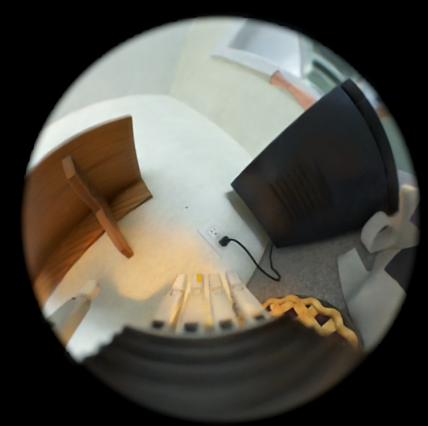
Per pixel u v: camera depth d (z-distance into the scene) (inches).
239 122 19.19
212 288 3.16
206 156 15.16
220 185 14.35
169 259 8.18
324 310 2.17
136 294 5.41
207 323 7.28
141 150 9.47
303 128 3.54
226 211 13.30
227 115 19.22
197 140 15.72
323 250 6.26
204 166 14.10
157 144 11.06
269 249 13.85
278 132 15.65
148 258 7.20
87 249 3.80
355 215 3.40
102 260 4.59
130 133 3.56
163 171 10.48
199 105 20.07
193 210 11.02
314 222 6.76
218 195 13.52
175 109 17.20
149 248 7.54
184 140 14.06
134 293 5.35
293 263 8.42
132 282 5.65
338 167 3.26
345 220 4.29
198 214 11.17
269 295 7.42
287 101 9.11
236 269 11.25
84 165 1.99
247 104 14.40
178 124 15.02
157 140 11.25
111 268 4.92
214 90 14.35
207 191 12.82
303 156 4.79
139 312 4.80
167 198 9.87
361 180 2.16
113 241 4.71
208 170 14.21
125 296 4.75
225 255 10.97
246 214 15.07
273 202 8.88
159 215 8.94
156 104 14.38
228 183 15.38
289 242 10.02
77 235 3.08
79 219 3.32
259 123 16.70
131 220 7.28
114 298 4.02
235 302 2.41
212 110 19.88
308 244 8.50
